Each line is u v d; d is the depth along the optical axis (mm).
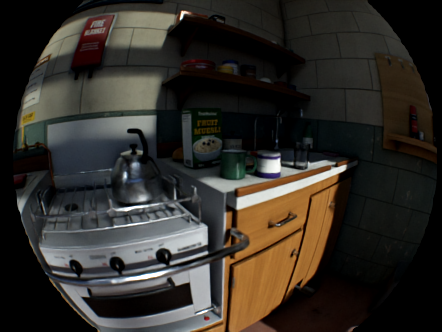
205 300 545
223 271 526
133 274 276
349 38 894
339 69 1047
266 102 1325
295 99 1263
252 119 1272
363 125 981
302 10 1129
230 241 519
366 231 968
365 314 485
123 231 437
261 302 687
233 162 583
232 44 1026
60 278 164
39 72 410
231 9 1025
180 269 324
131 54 763
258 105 1285
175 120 974
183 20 693
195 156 710
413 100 575
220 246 518
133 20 705
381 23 537
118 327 349
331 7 891
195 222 532
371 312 439
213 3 941
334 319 646
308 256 851
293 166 803
